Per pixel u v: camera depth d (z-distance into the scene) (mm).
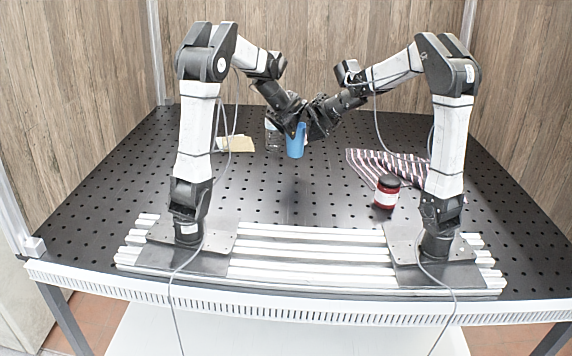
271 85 895
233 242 734
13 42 730
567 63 729
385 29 1385
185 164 680
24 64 778
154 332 1311
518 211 840
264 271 677
